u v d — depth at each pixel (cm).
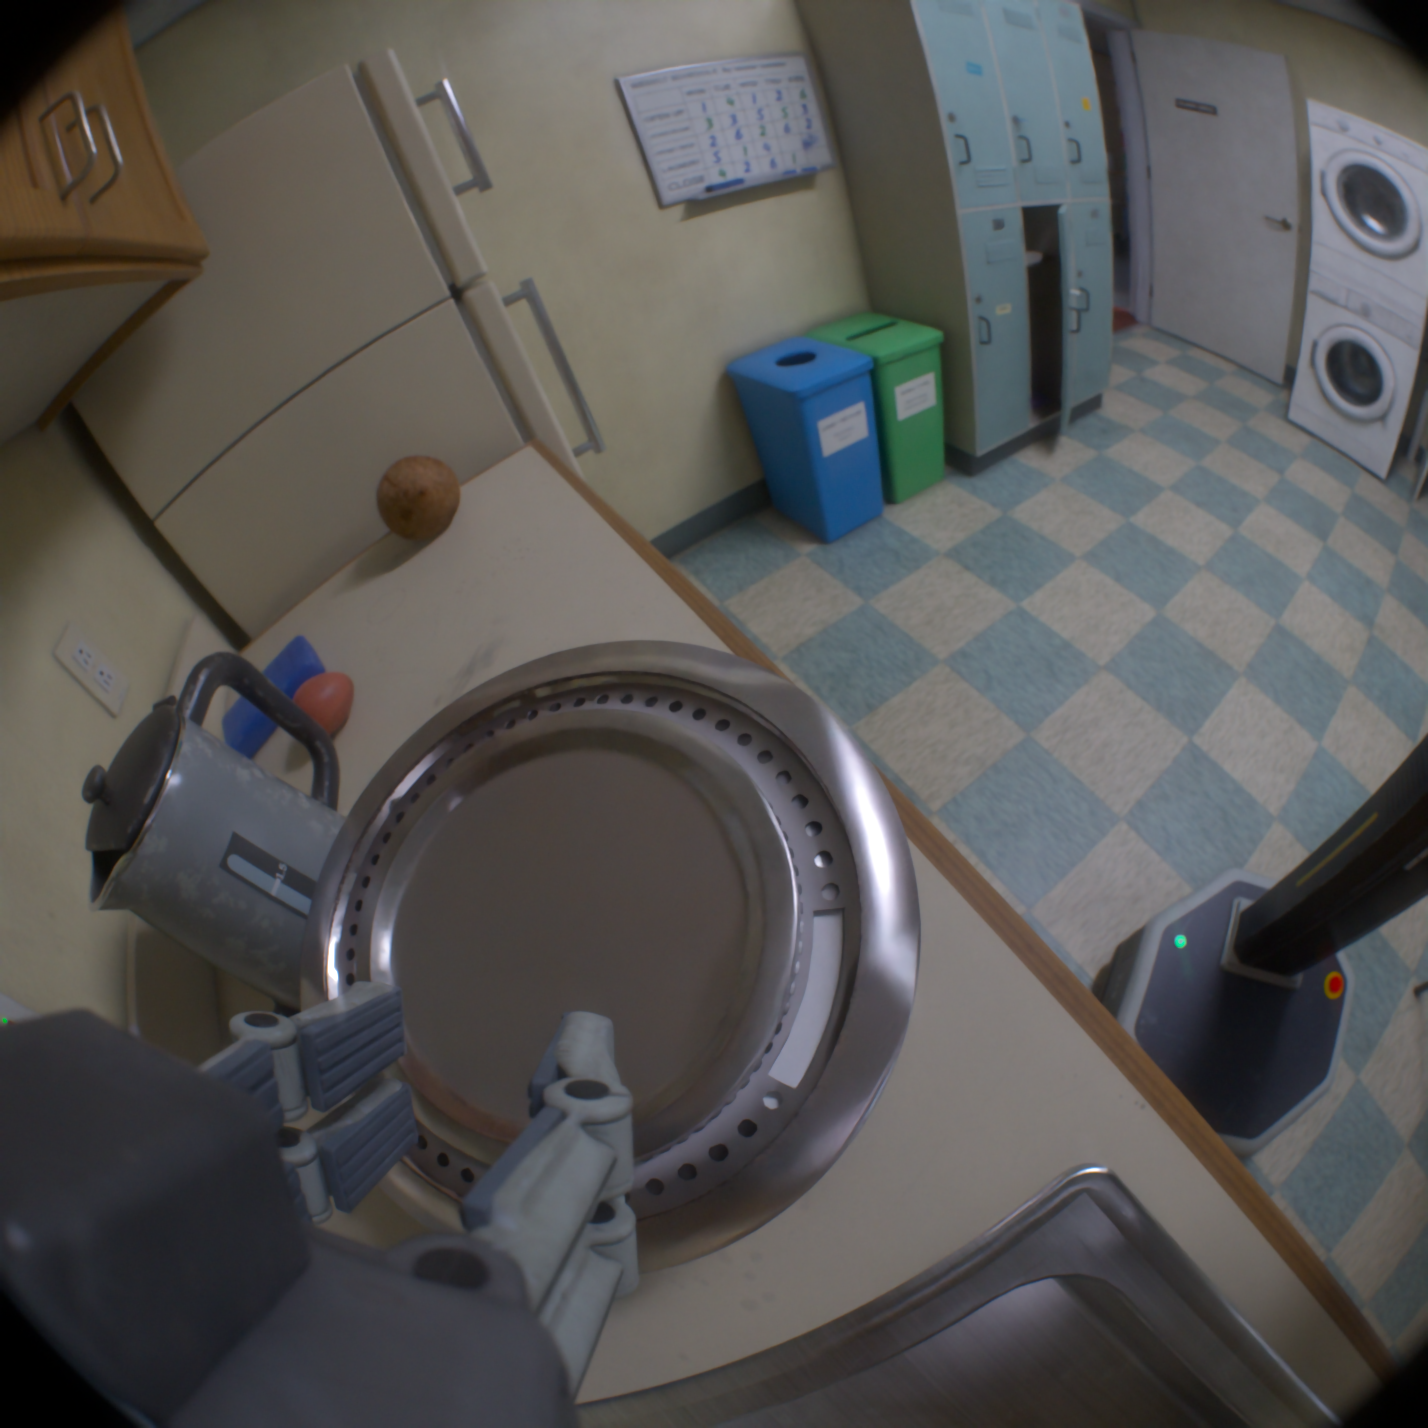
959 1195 21.6
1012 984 27.6
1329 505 150.3
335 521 76.6
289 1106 8.1
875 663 158.8
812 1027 19.6
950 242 132.1
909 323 161.8
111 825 19.9
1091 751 127.9
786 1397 15.4
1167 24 88.6
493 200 105.1
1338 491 153.1
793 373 151.4
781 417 162.1
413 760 30.7
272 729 56.6
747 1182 15.6
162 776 21.7
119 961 28.6
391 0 46.4
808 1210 22.9
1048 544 170.2
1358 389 152.4
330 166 42.3
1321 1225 42.7
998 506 185.6
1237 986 68.0
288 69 47.6
